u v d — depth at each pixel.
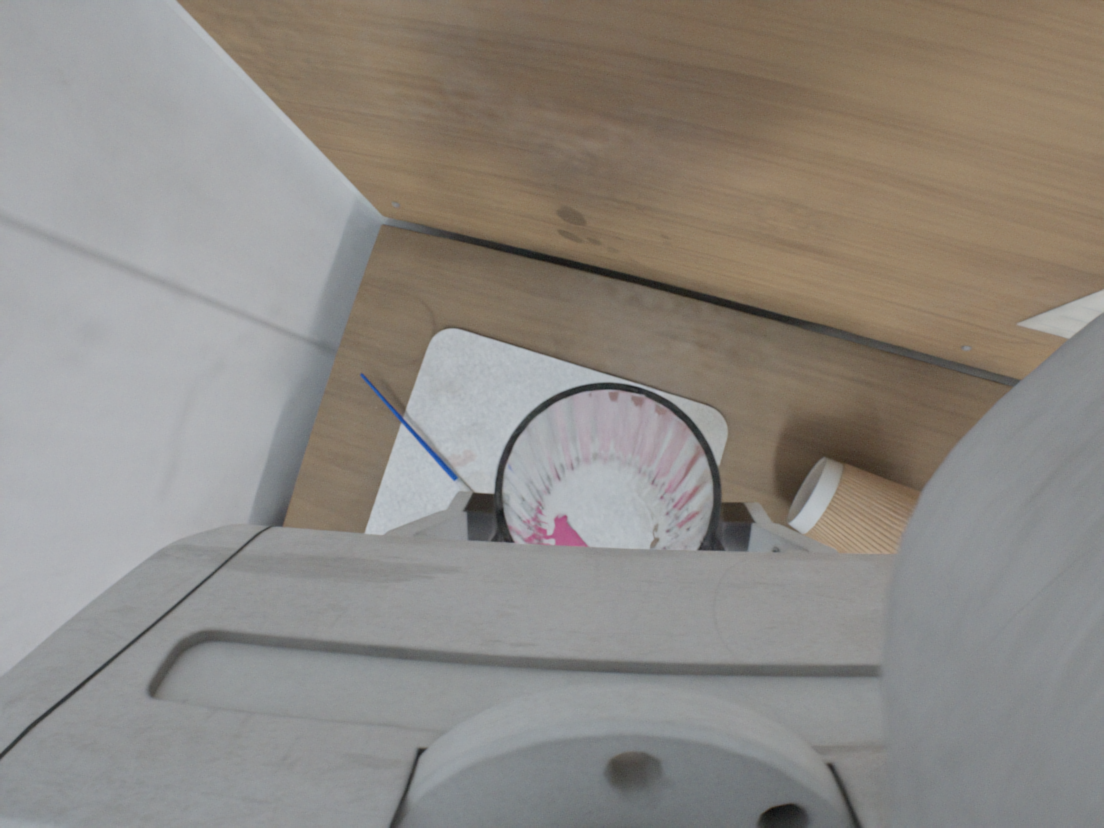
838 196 0.320
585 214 0.454
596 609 0.095
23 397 0.320
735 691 0.079
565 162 0.377
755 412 0.542
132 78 0.332
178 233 0.402
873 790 0.058
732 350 0.552
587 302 0.571
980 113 0.223
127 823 0.053
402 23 0.274
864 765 0.062
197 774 0.058
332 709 0.073
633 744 0.054
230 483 0.539
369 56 0.310
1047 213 0.271
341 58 0.319
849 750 0.065
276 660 0.081
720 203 0.372
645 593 0.100
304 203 0.538
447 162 0.426
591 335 0.566
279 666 0.080
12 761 0.057
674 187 0.369
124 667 0.074
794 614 0.094
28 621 0.355
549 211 0.468
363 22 0.280
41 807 0.053
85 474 0.375
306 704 0.073
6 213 0.284
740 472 0.536
